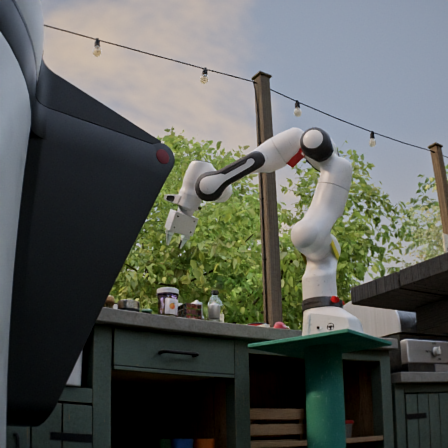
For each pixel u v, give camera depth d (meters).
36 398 0.275
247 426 1.976
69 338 0.297
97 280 0.318
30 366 0.278
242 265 10.488
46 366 0.284
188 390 2.296
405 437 2.355
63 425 1.640
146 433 2.354
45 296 0.295
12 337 0.276
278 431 2.202
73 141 0.333
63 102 0.335
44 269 0.299
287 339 1.783
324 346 1.835
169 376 2.043
